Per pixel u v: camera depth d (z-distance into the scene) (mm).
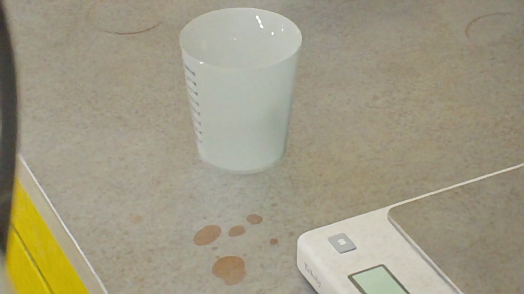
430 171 1077
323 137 1113
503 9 1278
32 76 1185
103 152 1096
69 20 1260
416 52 1218
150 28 1249
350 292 918
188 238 1010
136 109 1145
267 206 1041
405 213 974
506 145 1105
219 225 1023
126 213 1034
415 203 983
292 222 1026
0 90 391
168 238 1010
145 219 1028
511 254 939
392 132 1119
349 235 966
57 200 1046
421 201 985
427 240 950
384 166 1082
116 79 1181
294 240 1009
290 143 1107
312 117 1136
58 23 1256
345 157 1092
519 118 1136
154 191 1056
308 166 1082
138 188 1058
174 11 1274
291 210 1037
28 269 1315
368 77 1185
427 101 1156
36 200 1076
